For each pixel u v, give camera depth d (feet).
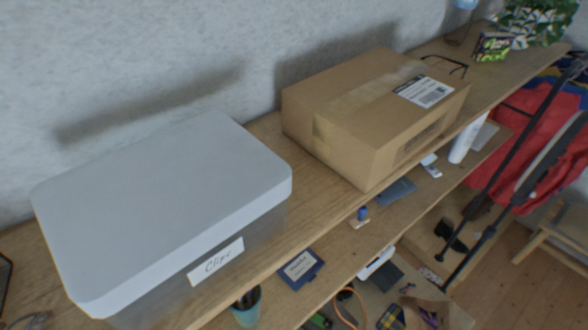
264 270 1.406
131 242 1.048
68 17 1.236
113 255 1.013
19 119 1.318
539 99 4.551
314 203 1.685
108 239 1.054
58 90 1.350
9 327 1.117
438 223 7.235
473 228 7.630
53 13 1.201
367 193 1.746
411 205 3.139
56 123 1.416
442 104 1.818
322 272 2.607
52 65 1.288
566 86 4.634
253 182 1.254
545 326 6.471
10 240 1.479
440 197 3.231
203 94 1.833
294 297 2.453
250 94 2.069
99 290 0.932
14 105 1.280
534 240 6.795
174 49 1.577
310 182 1.793
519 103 4.763
